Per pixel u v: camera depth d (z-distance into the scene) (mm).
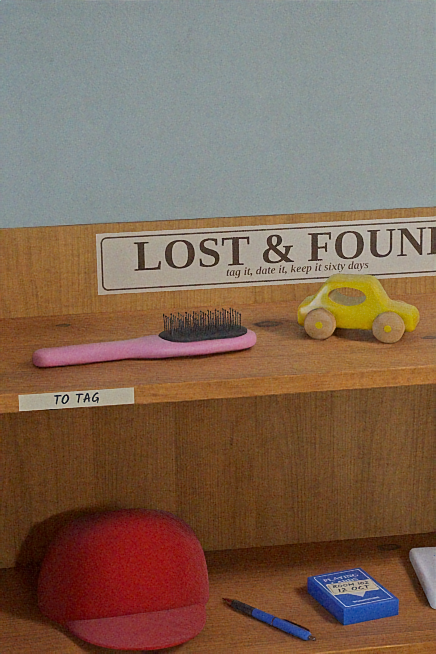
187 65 1776
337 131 1825
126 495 1881
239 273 1835
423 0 1803
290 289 1851
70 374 1587
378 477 1931
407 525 1954
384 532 1951
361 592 1751
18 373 1593
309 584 1790
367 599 1734
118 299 1819
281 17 1781
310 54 1797
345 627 1712
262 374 1577
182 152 1801
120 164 1792
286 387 1577
